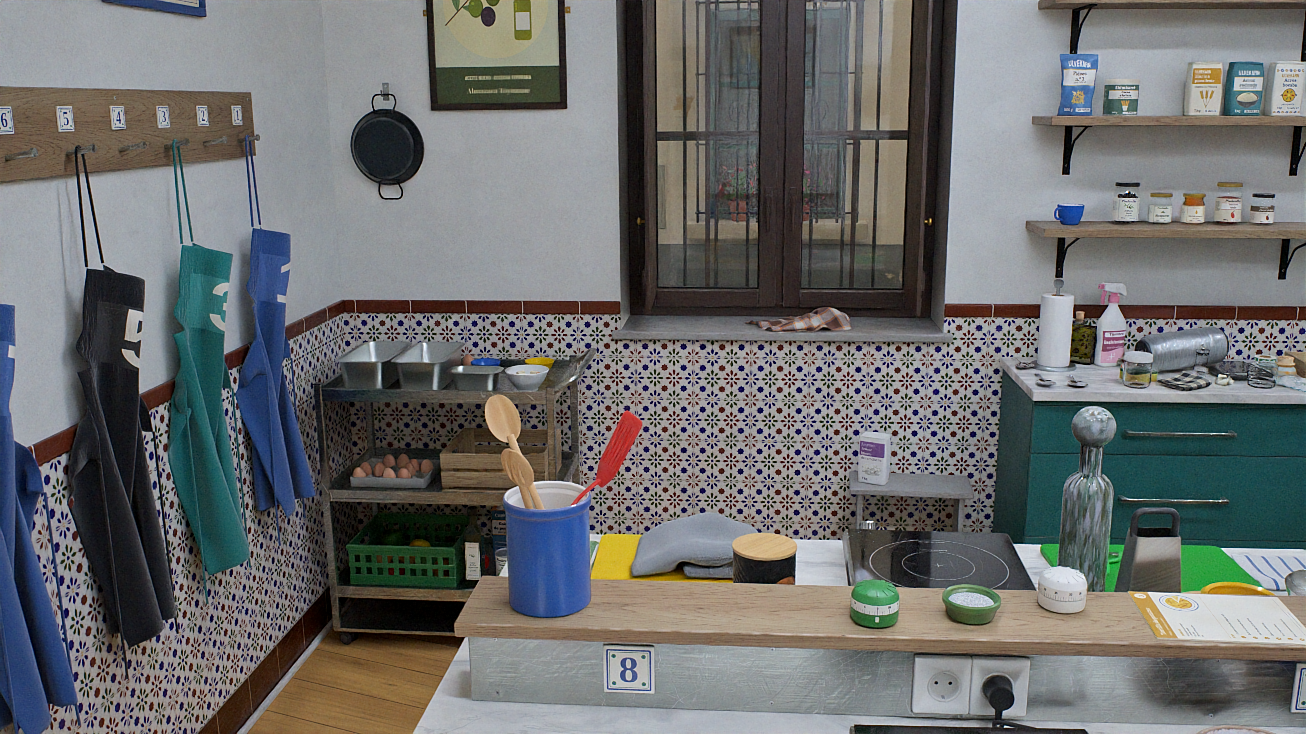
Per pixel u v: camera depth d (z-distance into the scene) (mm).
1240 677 1484
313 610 3686
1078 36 3474
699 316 4099
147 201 2658
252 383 3148
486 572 3771
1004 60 3560
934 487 3672
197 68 2888
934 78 3847
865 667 1529
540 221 3811
